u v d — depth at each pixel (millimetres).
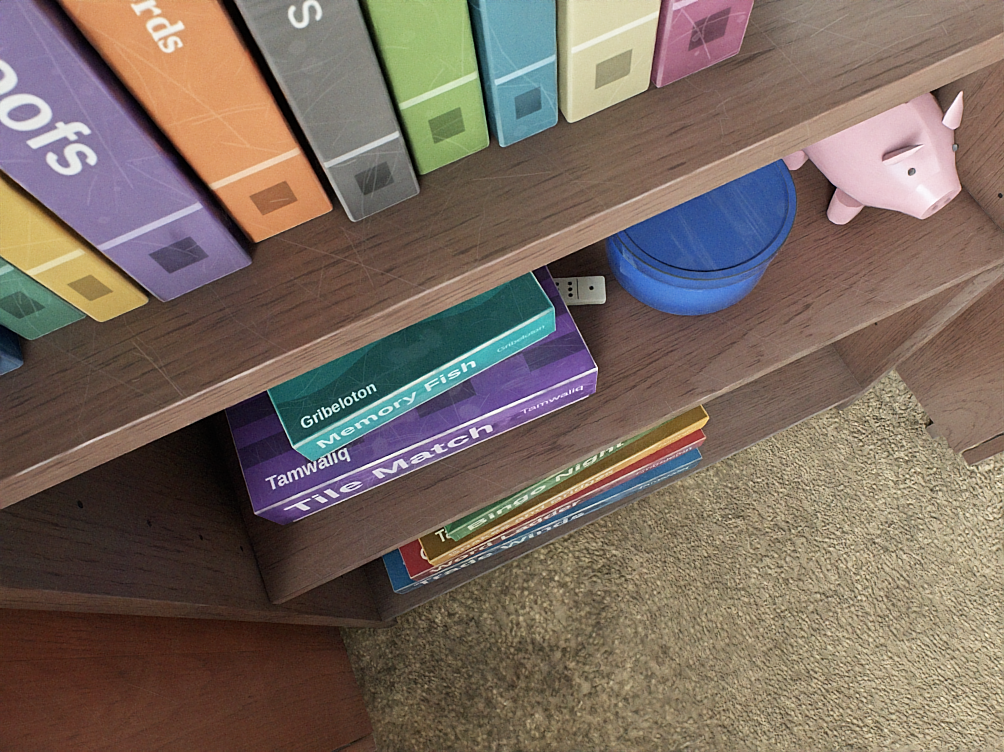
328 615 682
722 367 587
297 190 239
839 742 869
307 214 251
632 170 252
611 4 218
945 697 876
